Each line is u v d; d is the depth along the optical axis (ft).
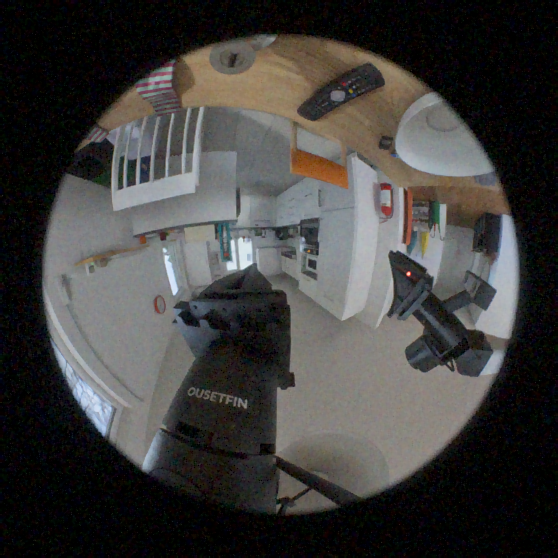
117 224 1.865
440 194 3.096
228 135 2.447
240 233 11.439
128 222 2.387
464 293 0.232
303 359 4.251
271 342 0.216
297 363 4.092
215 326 0.216
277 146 3.350
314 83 0.236
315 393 2.896
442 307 0.339
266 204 9.846
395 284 0.571
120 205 0.685
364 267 4.731
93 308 0.968
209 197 3.670
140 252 2.601
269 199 9.803
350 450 0.449
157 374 2.630
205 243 8.838
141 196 0.828
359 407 2.141
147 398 1.570
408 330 4.537
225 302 0.211
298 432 1.788
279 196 9.245
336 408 2.304
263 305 0.211
